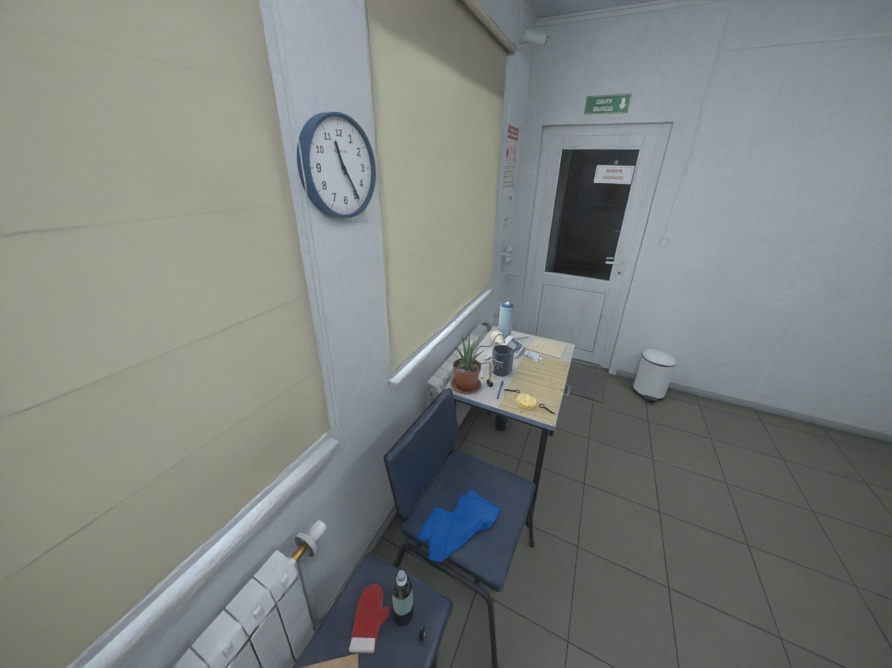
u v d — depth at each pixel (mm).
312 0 800
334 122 899
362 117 1022
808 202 2128
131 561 660
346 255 1074
